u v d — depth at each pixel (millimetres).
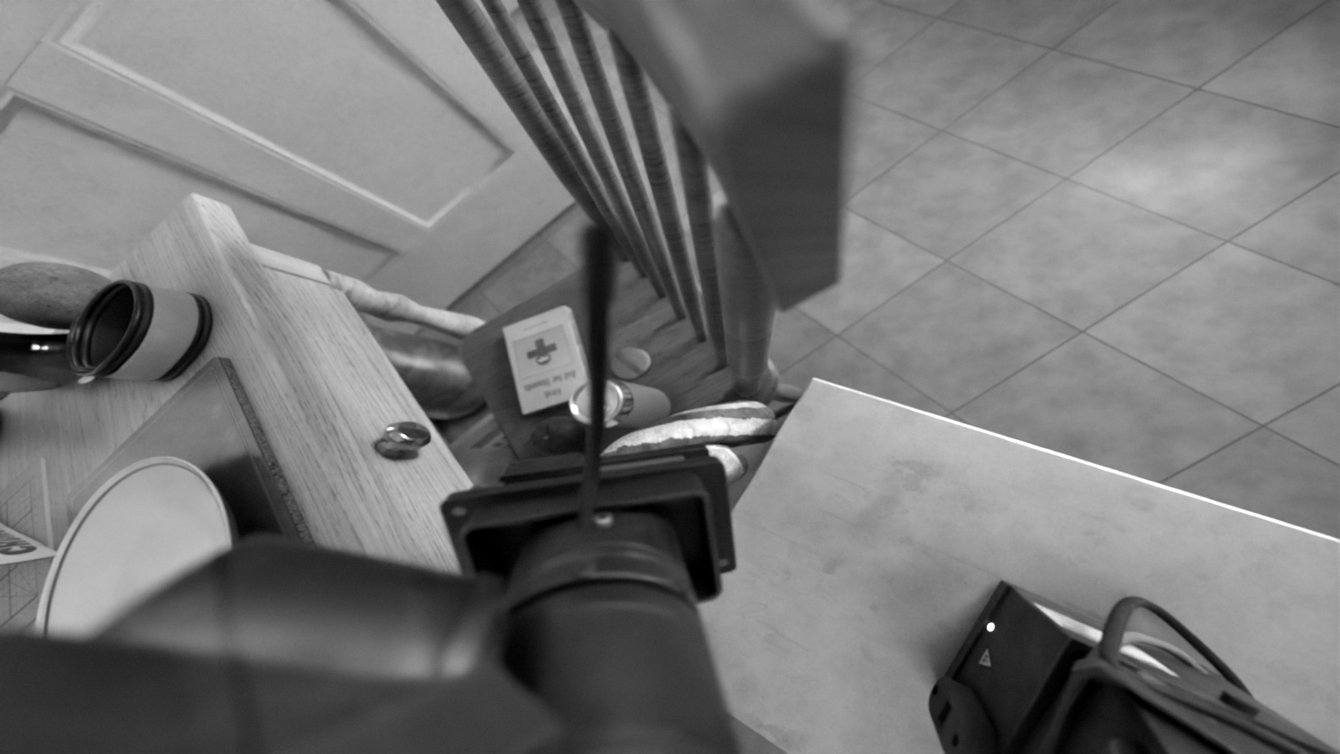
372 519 229
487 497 144
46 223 678
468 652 65
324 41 676
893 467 258
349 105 762
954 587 234
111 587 256
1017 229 818
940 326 823
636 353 518
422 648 64
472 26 273
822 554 260
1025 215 819
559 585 100
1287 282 668
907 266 871
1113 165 789
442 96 829
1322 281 654
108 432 330
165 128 654
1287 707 185
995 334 788
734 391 472
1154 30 820
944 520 243
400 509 279
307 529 227
